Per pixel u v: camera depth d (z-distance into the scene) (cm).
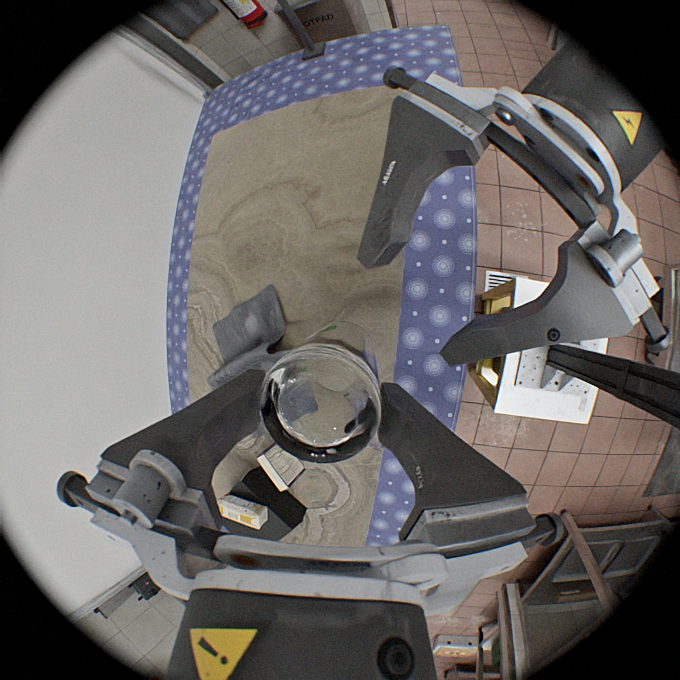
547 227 82.5
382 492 43.9
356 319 42.2
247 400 11.0
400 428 11.0
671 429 57.8
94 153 30.8
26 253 23.9
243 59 103.5
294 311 46.2
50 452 30.1
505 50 66.7
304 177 42.9
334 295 43.2
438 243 36.4
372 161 38.0
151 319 57.1
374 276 40.4
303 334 46.0
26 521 20.0
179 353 60.6
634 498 66.8
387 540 44.5
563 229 79.5
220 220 51.2
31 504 22.6
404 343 40.0
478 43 71.4
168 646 50.1
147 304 55.3
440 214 35.6
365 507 45.2
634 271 5.3
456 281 36.1
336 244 42.1
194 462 6.6
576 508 83.0
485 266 95.8
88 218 35.2
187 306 57.3
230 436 10.3
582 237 6.0
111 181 37.5
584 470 82.2
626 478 70.6
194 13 52.6
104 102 26.6
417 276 38.2
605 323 6.2
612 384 26.1
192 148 54.4
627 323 5.6
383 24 75.6
